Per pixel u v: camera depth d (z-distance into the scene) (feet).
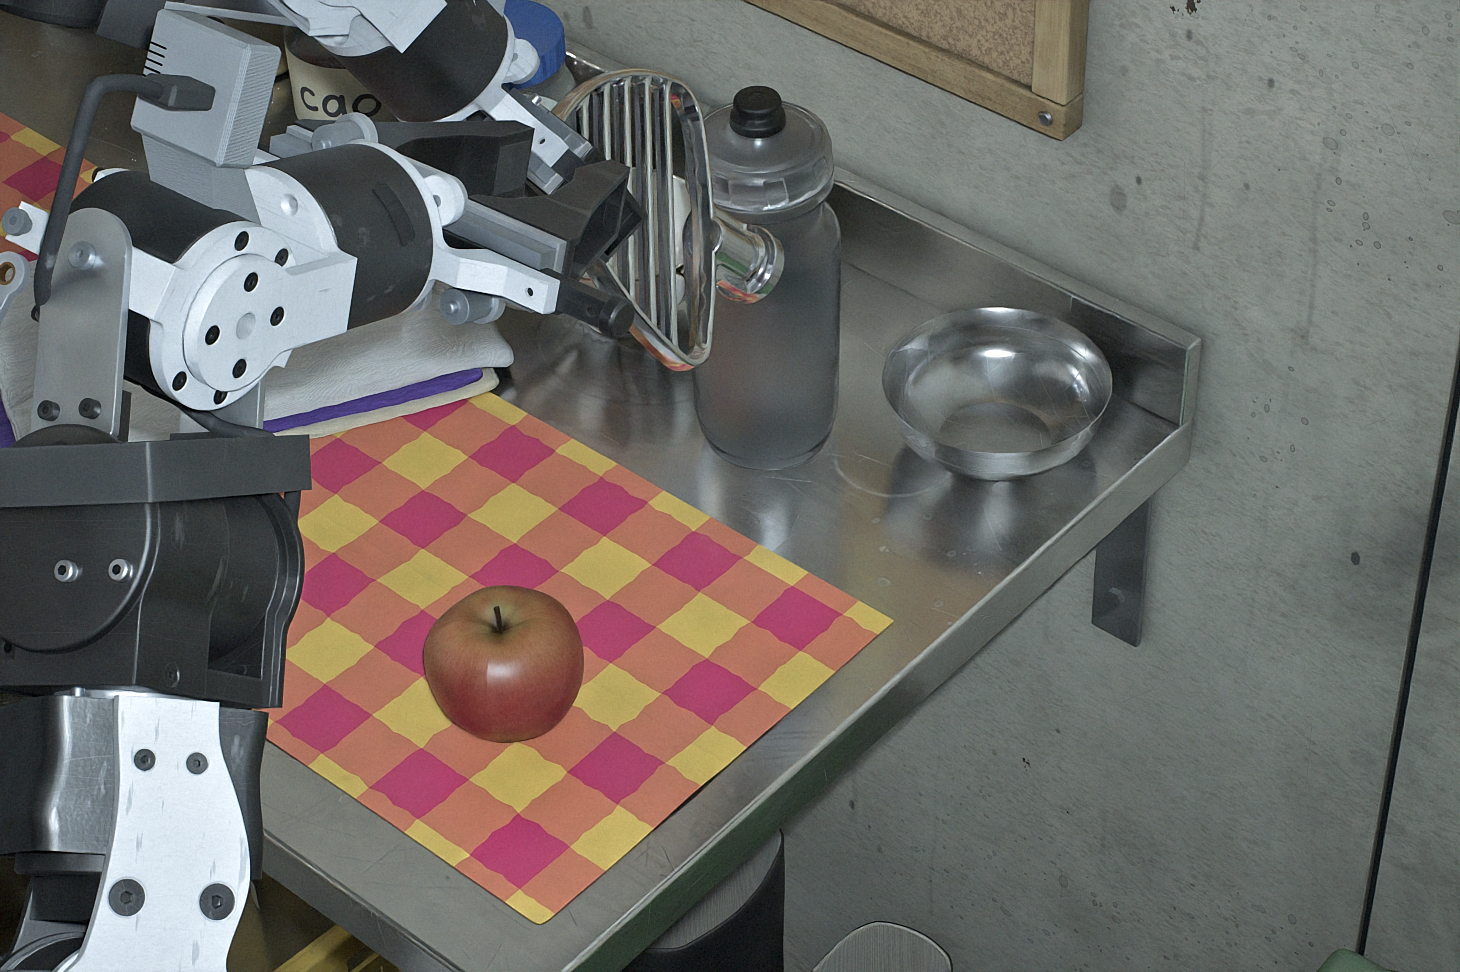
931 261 4.909
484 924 3.991
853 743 4.291
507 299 3.034
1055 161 4.655
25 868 2.660
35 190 5.287
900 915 6.175
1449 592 4.574
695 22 5.073
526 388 4.839
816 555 4.517
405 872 4.065
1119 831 5.492
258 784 2.685
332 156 2.962
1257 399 4.633
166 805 2.616
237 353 2.767
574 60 5.279
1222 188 4.442
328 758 4.226
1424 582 4.618
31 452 2.654
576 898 4.020
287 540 2.832
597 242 3.252
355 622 4.430
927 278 4.939
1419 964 5.107
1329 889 5.164
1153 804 5.377
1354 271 4.352
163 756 2.621
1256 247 4.460
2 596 2.663
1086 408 4.680
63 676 2.635
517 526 4.582
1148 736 5.279
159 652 2.635
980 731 5.623
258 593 2.787
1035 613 5.311
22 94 5.529
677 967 5.846
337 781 4.192
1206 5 4.271
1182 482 4.856
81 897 2.644
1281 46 4.217
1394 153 4.182
